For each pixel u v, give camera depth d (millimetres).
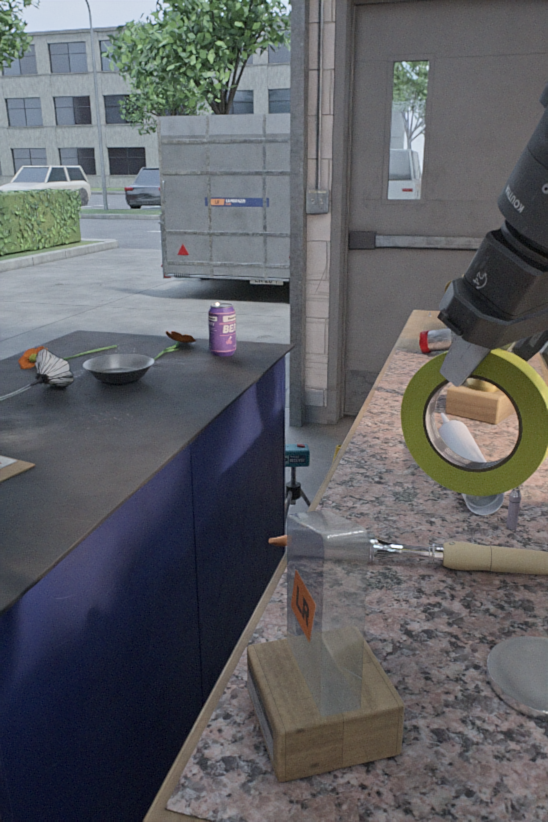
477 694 588
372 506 917
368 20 3293
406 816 477
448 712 569
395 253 3604
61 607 856
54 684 857
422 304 3649
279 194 6873
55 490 969
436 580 752
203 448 1278
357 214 3595
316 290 3627
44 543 831
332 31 3211
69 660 886
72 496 951
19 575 766
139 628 1080
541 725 555
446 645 649
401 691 592
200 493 1284
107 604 972
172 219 7271
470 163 3367
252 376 1503
